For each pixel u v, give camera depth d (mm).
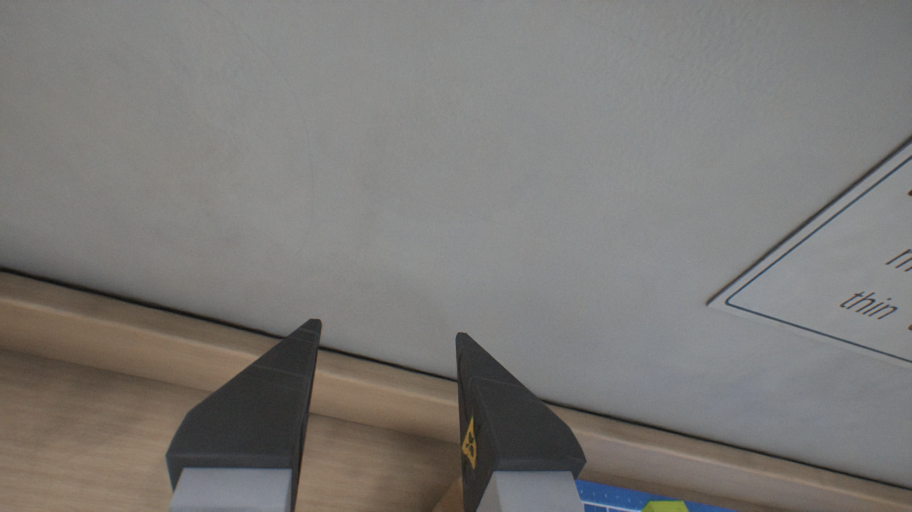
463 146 187
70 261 261
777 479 391
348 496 323
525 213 212
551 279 246
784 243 213
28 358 302
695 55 155
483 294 260
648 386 328
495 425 122
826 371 299
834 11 142
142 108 183
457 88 169
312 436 337
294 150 194
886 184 186
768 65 156
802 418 352
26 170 212
